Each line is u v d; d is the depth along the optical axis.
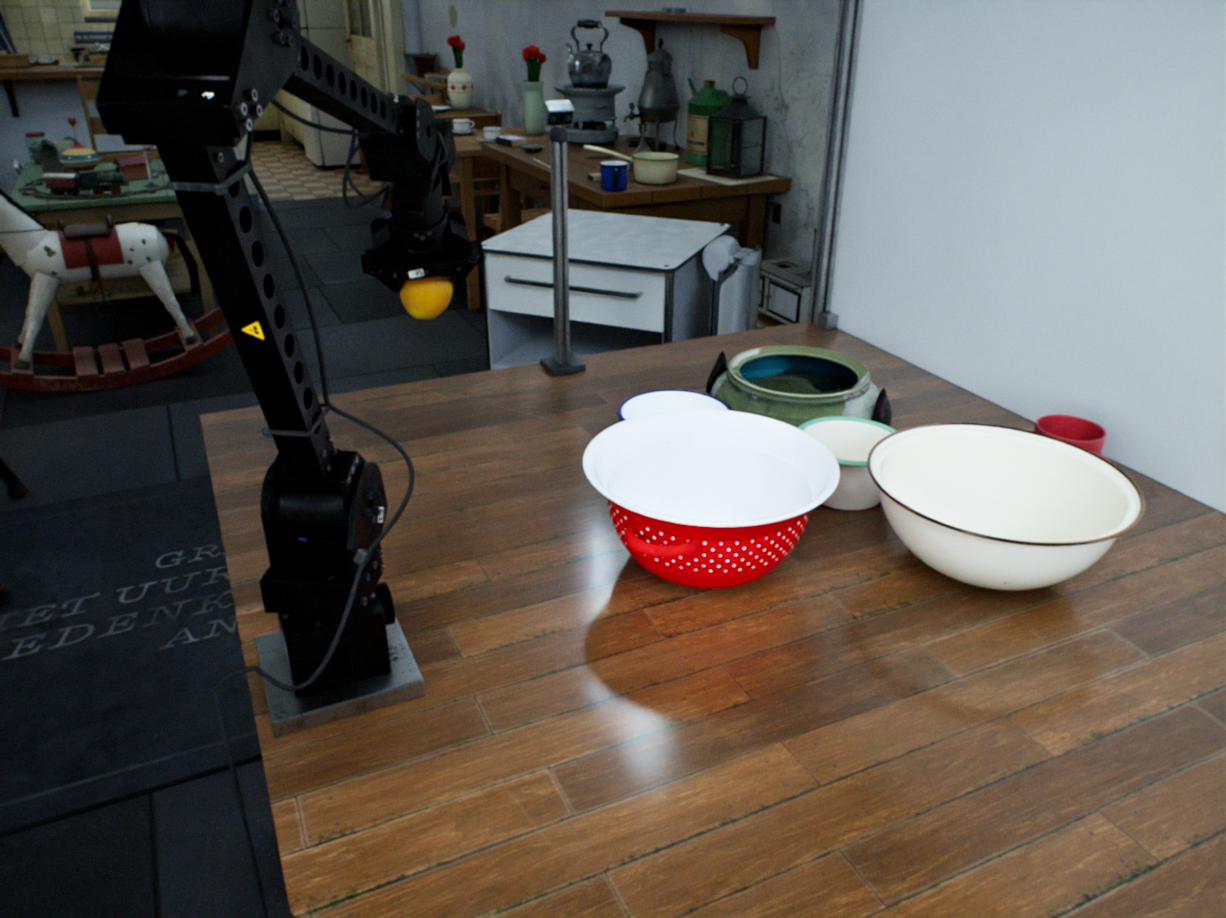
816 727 0.825
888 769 0.781
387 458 1.288
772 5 2.945
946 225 1.505
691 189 2.845
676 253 1.974
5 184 5.717
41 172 4.185
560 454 1.304
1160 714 0.844
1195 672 0.896
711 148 2.955
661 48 3.297
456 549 1.081
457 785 0.761
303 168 7.936
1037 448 1.109
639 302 1.939
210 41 0.590
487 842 0.710
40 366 3.767
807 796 0.754
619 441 1.087
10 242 3.335
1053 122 1.293
